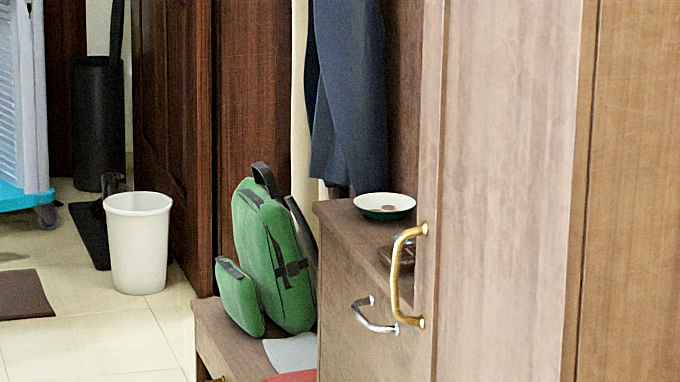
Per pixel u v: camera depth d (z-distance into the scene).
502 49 1.863
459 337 2.061
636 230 1.727
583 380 1.761
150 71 5.487
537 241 1.805
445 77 2.040
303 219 3.468
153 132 5.511
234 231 3.572
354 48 3.167
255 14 4.772
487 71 1.911
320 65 3.214
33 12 5.316
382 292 2.623
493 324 1.947
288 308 3.472
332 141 3.297
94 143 5.922
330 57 3.195
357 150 3.212
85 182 5.973
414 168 3.128
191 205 4.971
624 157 1.698
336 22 3.173
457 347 2.071
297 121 3.603
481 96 1.934
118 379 4.413
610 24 1.651
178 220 5.187
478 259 1.980
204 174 4.856
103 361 4.526
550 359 1.772
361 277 2.727
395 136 3.224
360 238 2.752
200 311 3.653
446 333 2.106
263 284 3.496
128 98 6.144
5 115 5.512
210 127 4.820
